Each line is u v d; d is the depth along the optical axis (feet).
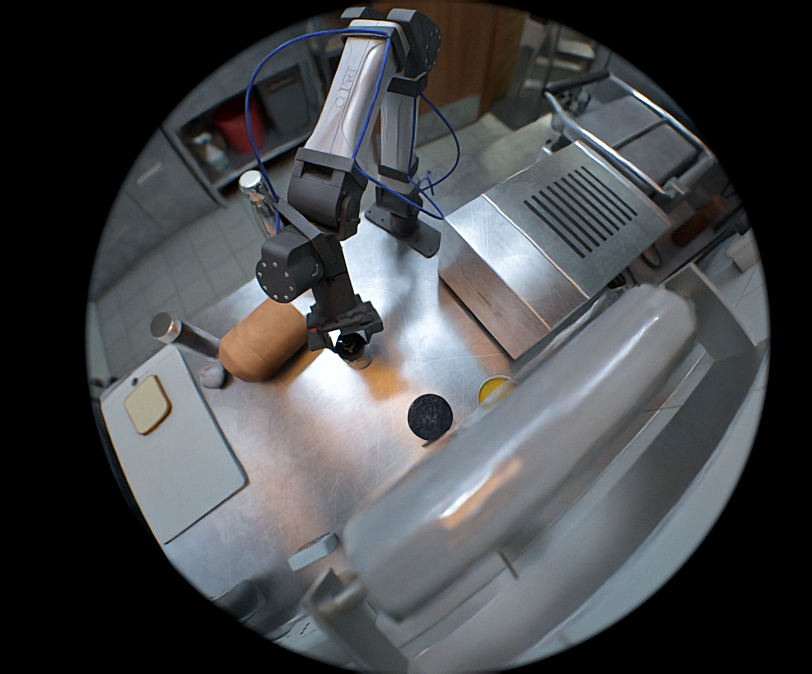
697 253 1.558
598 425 0.605
